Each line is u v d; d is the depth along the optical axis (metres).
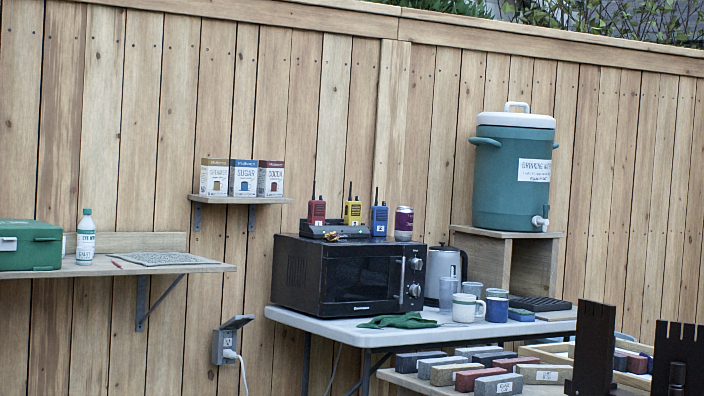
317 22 4.145
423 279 4.034
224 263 3.663
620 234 5.276
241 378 4.102
